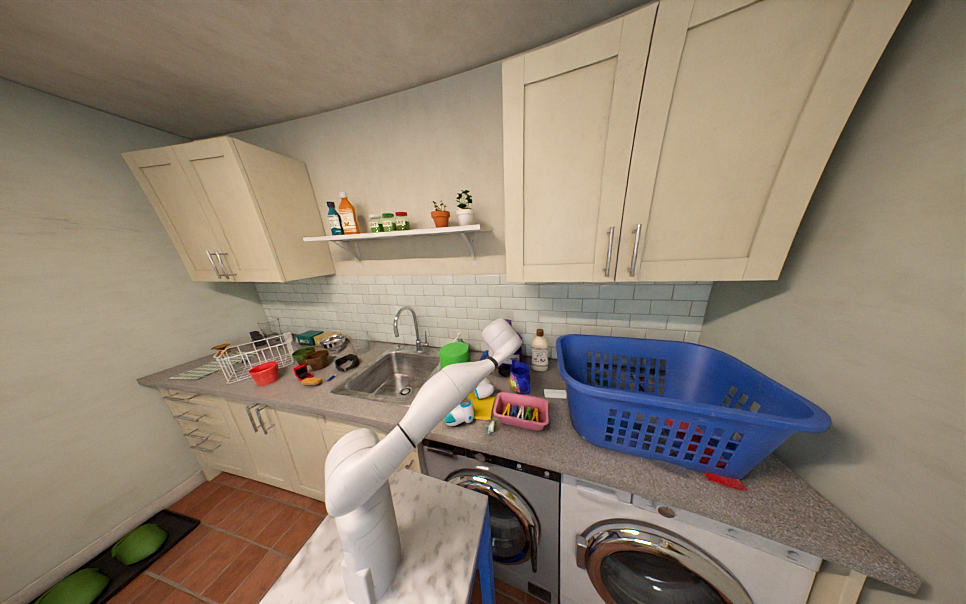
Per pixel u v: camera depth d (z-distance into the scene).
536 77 0.661
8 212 1.134
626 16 0.584
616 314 1.080
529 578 0.980
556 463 0.684
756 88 0.565
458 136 1.067
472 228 0.931
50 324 1.194
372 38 0.831
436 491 0.602
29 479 1.195
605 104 0.640
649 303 1.026
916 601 0.532
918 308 0.493
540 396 0.959
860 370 0.558
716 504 0.584
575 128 0.673
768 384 0.634
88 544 1.330
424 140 1.118
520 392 0.966
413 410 0.432
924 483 0.500
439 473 0.974
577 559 0.824
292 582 0.480
